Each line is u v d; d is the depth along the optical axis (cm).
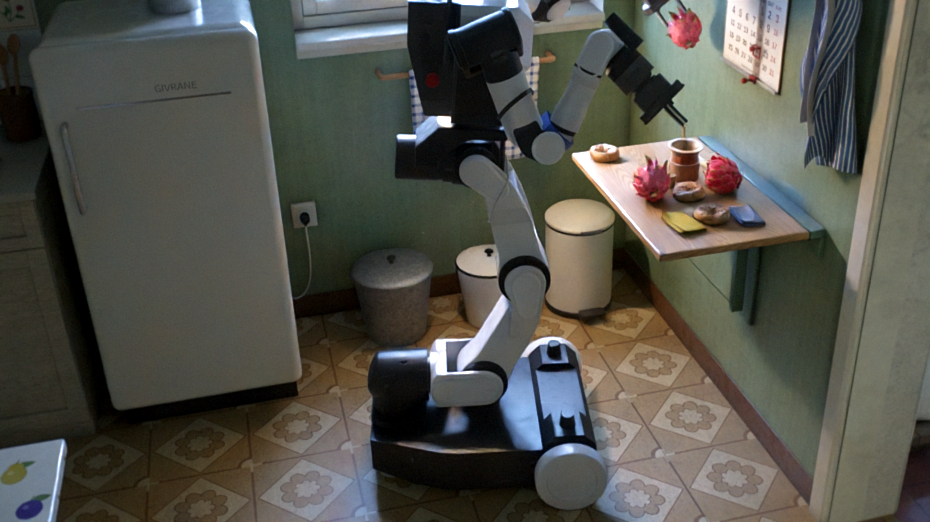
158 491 297.5
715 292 325.0
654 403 327.0
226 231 293.9
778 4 261.8
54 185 311.5
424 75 244.5
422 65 243.3
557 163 376.8
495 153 261.1
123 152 276.3
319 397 335.4
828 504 272.7
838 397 258.5
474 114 249.4
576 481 281.6
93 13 290.0
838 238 251.1
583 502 283.6
